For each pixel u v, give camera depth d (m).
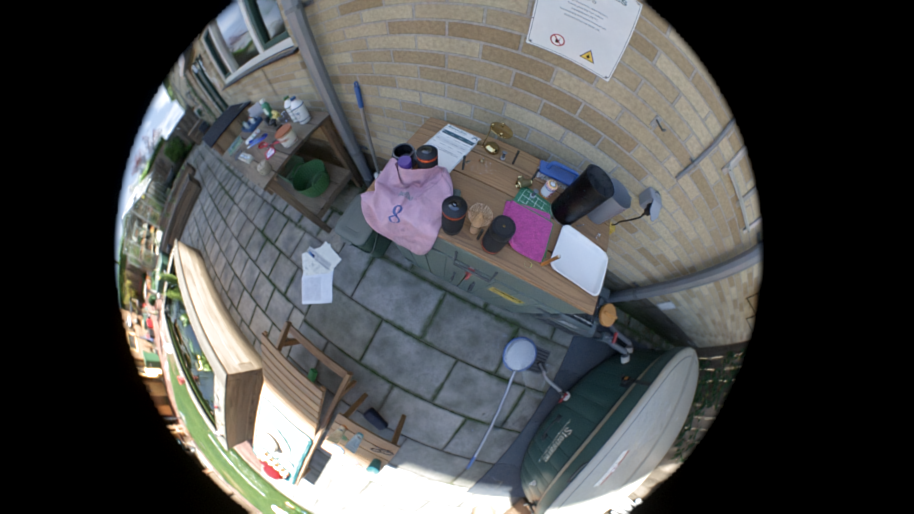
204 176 1.999
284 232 1.536
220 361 0.700
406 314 1.343
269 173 0.769
